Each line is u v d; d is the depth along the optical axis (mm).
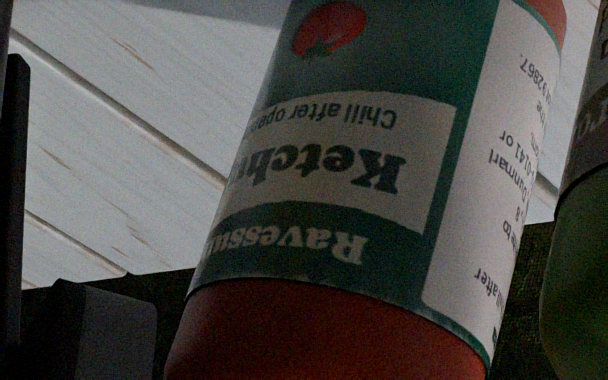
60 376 88
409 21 279
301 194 263
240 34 361
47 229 519
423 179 264
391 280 254
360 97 271
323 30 285
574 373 191
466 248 264
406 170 264
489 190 271
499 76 281
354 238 256
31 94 421
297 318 250
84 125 431
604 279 179
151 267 525
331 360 245
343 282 252
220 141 418
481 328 265
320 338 247
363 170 263
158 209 475
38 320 99
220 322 256
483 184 270
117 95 408
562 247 191
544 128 296
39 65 404
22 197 114
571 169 199
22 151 118
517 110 282
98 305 93
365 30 280
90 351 90
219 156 427
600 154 191
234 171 284
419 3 282
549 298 191
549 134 367
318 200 261
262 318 251
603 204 185
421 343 252
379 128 267
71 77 409
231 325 254
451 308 258
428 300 255
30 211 506
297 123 274
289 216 261
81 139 441
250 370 247
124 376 90
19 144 118
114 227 499
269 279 256
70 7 370
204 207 464
